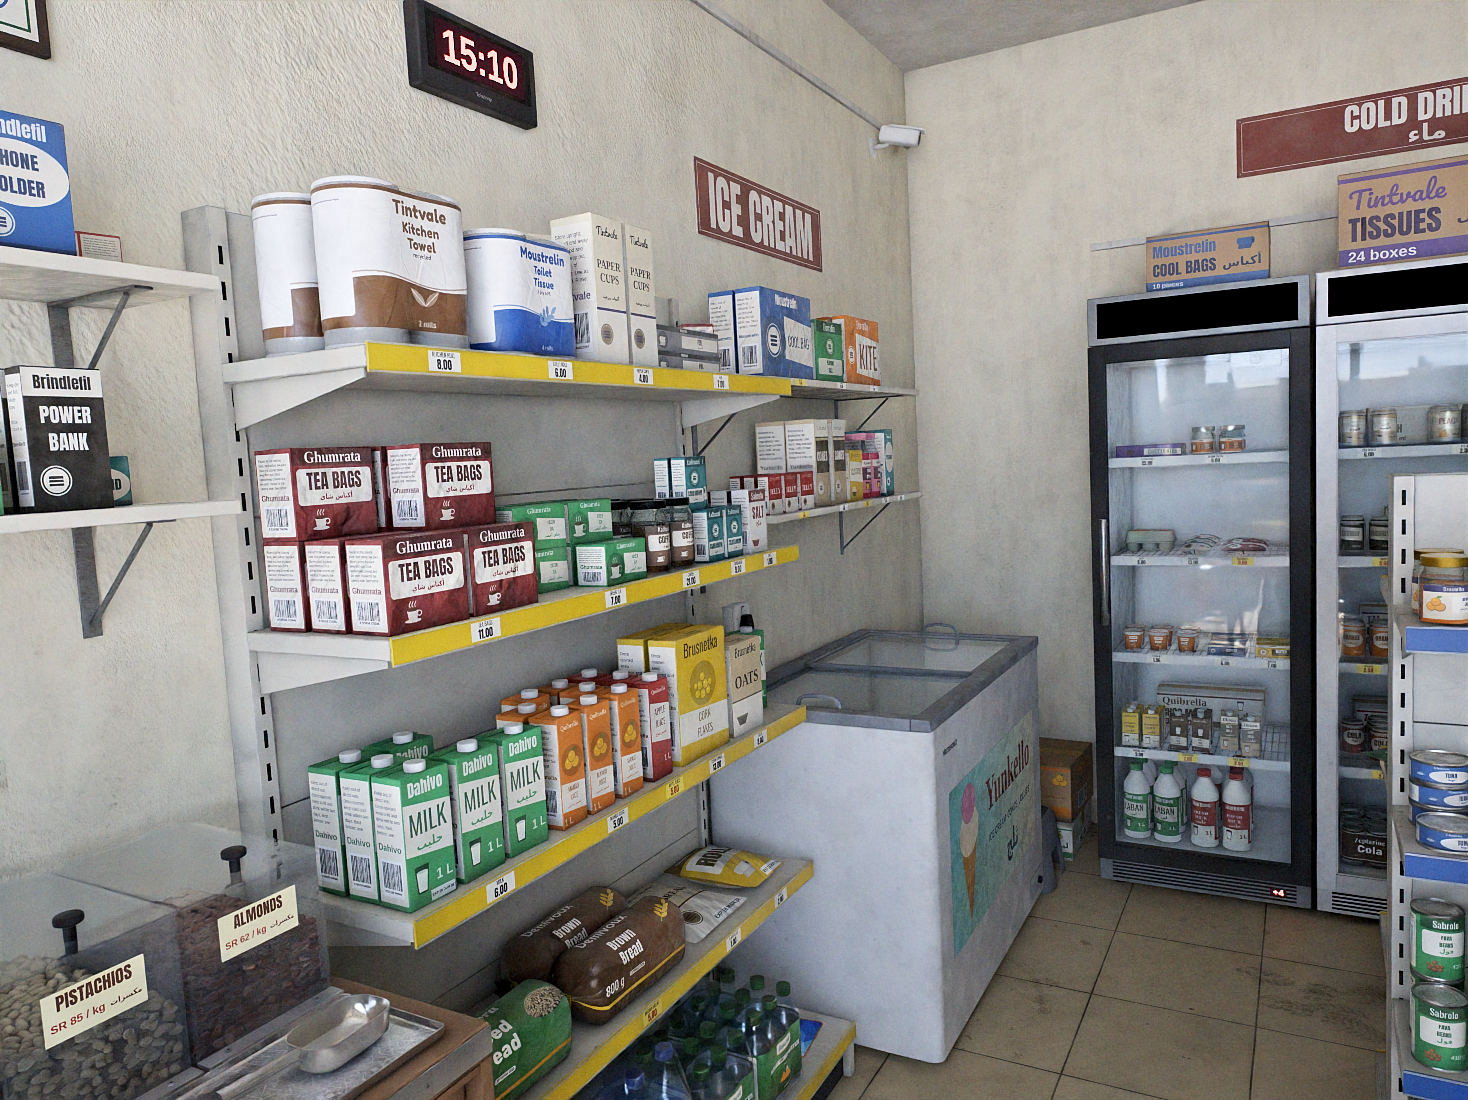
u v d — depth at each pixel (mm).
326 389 1370
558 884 2115
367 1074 1084
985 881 2765
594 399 2226
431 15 1838
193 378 1481
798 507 2711
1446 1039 1600
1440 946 1659
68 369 1155
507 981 1825
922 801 2395
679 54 2631
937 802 2411
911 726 2389
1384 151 3352
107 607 1374
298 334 1417
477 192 1989
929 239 4117
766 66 3054
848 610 3589
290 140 1623
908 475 4132
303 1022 1124
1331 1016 2632
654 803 1880
